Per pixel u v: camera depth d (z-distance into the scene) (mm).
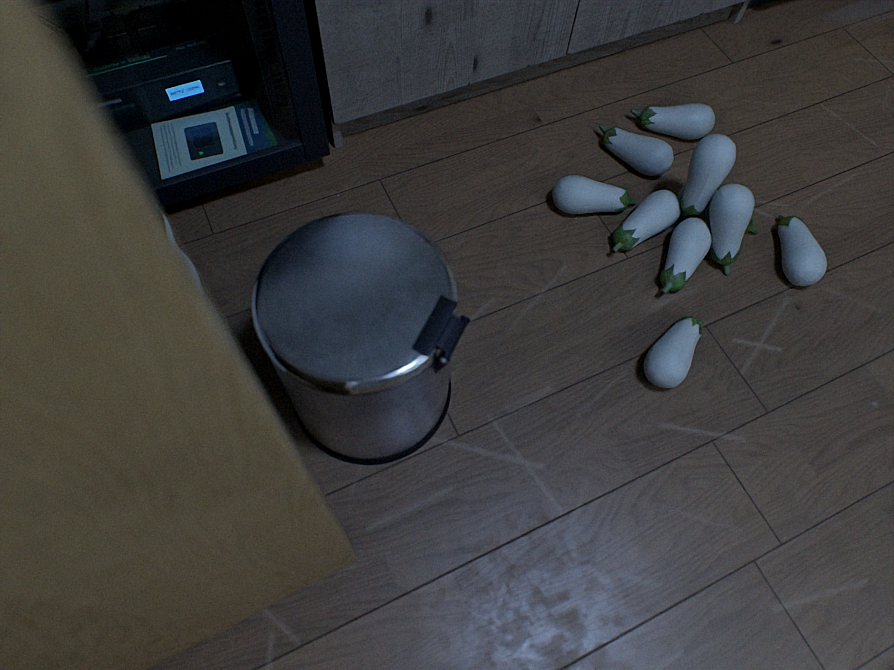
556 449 1063
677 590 970
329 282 814
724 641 940
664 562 988
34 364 252
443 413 1069
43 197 192
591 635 935
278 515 578
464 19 1187
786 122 1444
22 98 165
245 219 1248
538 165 1349
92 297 237
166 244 245
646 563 986
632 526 1011
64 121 176
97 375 278
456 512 1008
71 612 525
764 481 1055
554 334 1164
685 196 1201
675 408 1108
